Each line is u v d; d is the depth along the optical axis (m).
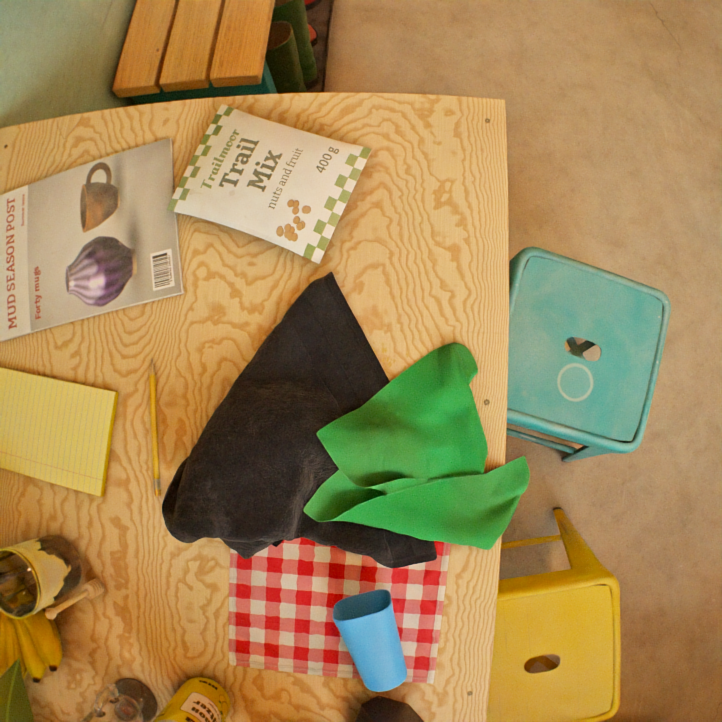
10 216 0.585
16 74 0.626
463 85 1.363
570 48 1.369
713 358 1.335
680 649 1.306
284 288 0.585
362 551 0.557
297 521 0.547
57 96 0.745
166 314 0.584
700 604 1.311
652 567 1.315
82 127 0.594
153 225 0.583
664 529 1.319
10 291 0.581
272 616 0.571
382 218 0.588
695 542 1.318
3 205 0.585
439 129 0.592
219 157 0.555
